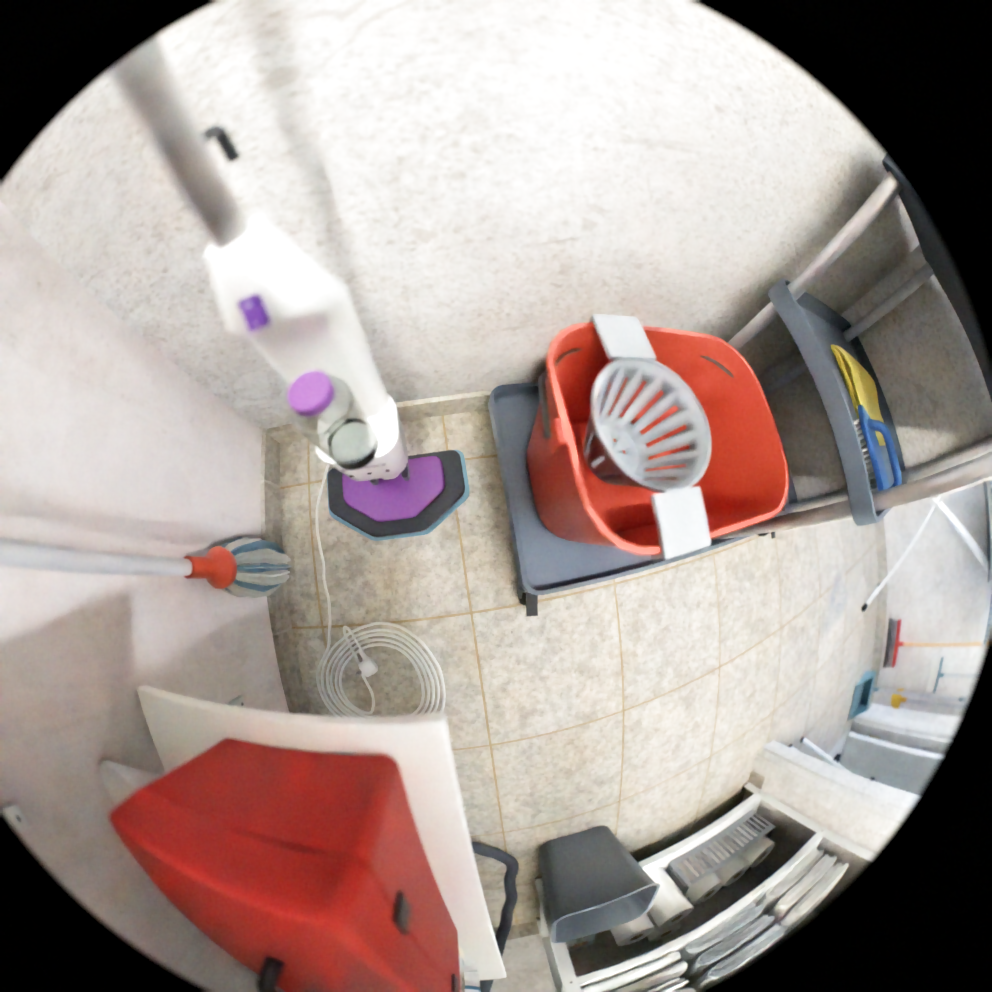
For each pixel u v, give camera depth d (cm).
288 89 7.0
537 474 48.5
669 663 61.2
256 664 47.7
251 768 15.4
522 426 57.6
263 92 6.4
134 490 27.4
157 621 27.7
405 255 29.7
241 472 55.2
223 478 48.9
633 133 12.6
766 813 32.3
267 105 7.8
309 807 12.2
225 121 7.5
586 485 55.0
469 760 57.5
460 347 49.9
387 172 18.6
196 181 6.4
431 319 42.0
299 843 8.7
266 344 22.0
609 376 32.0
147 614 26.2
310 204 20.0
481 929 13.5
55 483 14.6
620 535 46.1
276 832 9.1
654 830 48.6
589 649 62.7
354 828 10.8
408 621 64.4
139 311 22.4
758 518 28.0
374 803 13.6
